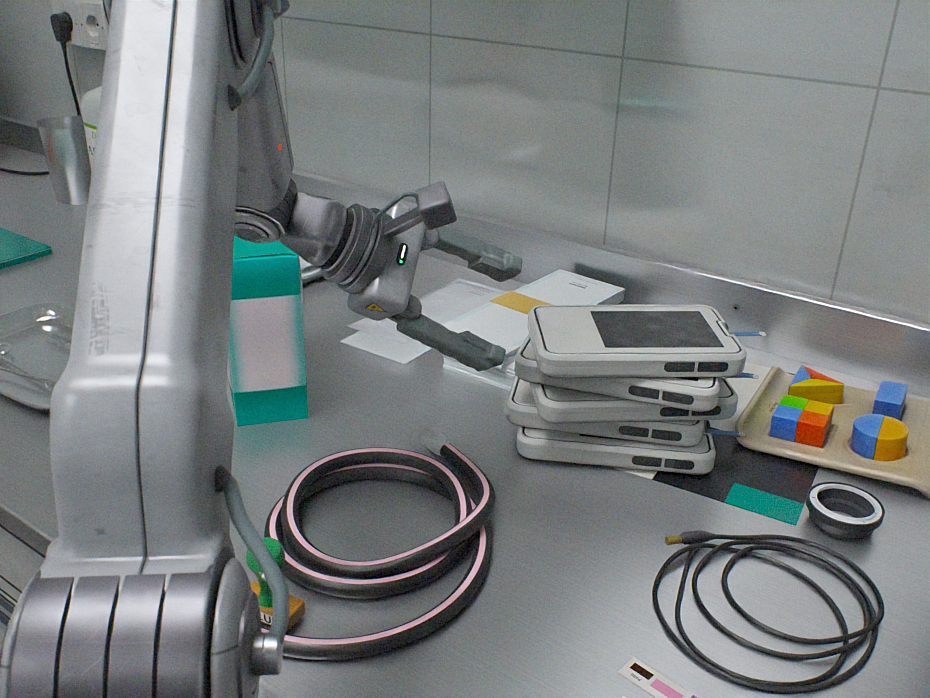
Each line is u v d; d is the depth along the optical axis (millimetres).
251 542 332
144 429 308
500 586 707
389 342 1094
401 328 710
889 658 647
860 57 943
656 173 1127
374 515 786
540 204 1246
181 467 311
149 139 351
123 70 362
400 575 694
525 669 631
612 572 725
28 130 1927
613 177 1165
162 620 295
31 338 1084
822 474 858
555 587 707
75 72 1796
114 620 294
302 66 1423
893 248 990
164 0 376
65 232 1490
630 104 1115
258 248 854
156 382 311
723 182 1079
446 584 708
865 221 998
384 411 947
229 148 399
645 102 1103
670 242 1149
